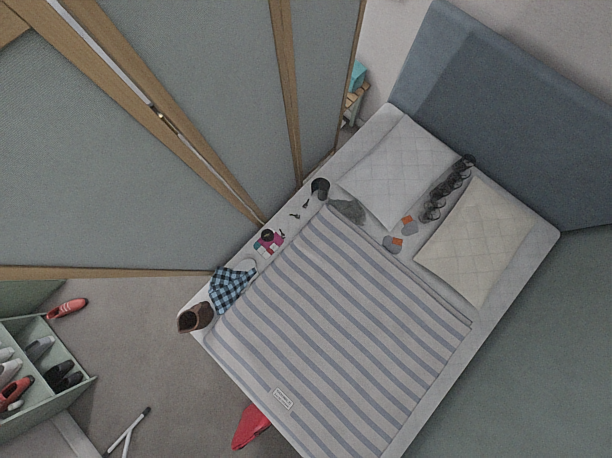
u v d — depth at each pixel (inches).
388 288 46.18
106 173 18.20
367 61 59.01
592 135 36.39
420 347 43.97
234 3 19.38
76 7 11.14
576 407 30.33
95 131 15.60
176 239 32.58
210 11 17.80
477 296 45.84
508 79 38.63
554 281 46.80
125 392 64.46
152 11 14.35
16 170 13.84
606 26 29.80
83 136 15.26
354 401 42.18
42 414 55.04
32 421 53.64
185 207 29.03
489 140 48.71
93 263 23.76
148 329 67.76
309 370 43.24
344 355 43.74
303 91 38.85
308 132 51.50
